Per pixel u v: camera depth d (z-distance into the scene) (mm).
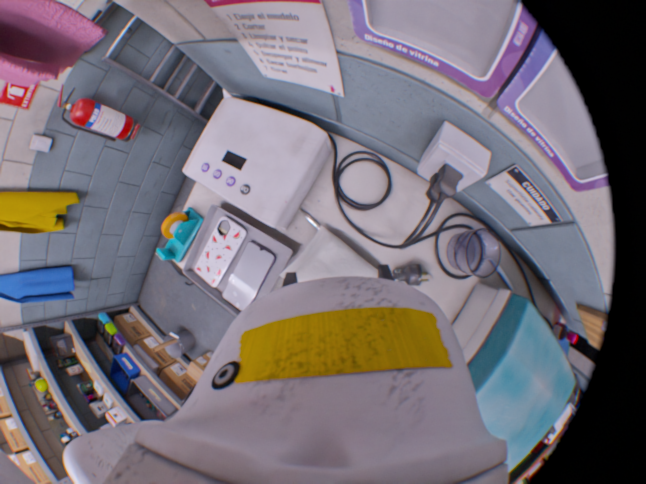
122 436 172
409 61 130
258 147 392
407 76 155
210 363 53
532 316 115
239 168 408
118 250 1618
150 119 1238
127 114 1088
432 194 236
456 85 111
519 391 97
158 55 970
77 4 382
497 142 122
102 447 130
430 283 343
